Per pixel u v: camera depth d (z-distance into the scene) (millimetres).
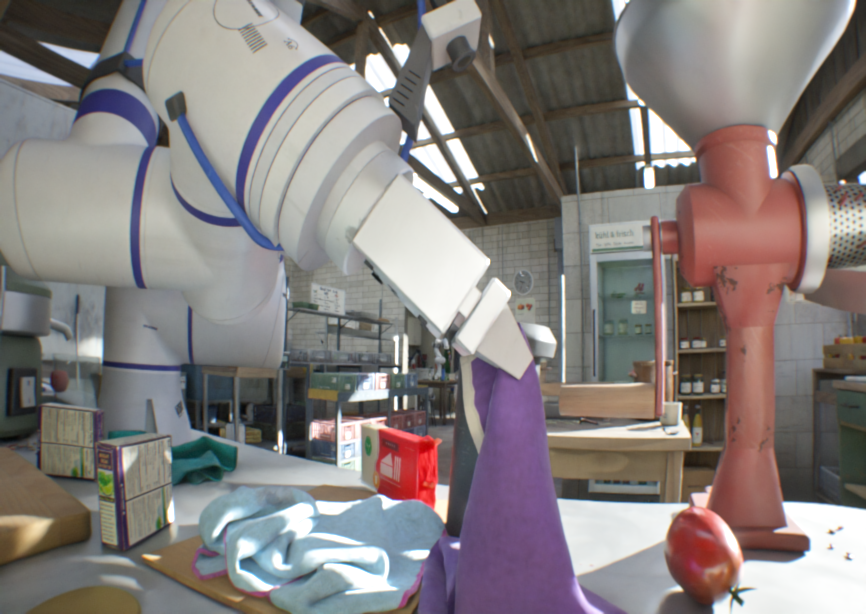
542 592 216
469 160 5945
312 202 221
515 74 4601
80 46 3190
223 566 286
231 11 228
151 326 665
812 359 2838
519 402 246
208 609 238
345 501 491
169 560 281
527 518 224
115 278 304
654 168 5284
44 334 605
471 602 231
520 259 6414
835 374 2674
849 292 269
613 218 3827
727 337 363
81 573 240
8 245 253
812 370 2789
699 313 3355
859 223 278
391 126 253
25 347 566
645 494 2997
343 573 268
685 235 356
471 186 6246
